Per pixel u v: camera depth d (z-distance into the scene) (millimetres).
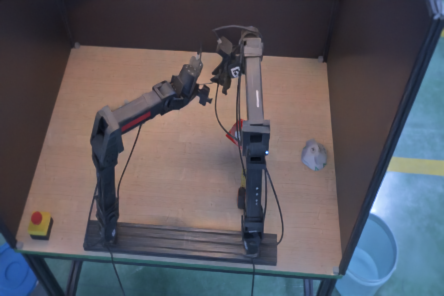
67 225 1753
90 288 2459
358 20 1565
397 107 1078
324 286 1739
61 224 1755
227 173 1859
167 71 2134
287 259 1677
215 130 1965
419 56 954
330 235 1721
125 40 2178
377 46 1327
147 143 1936
